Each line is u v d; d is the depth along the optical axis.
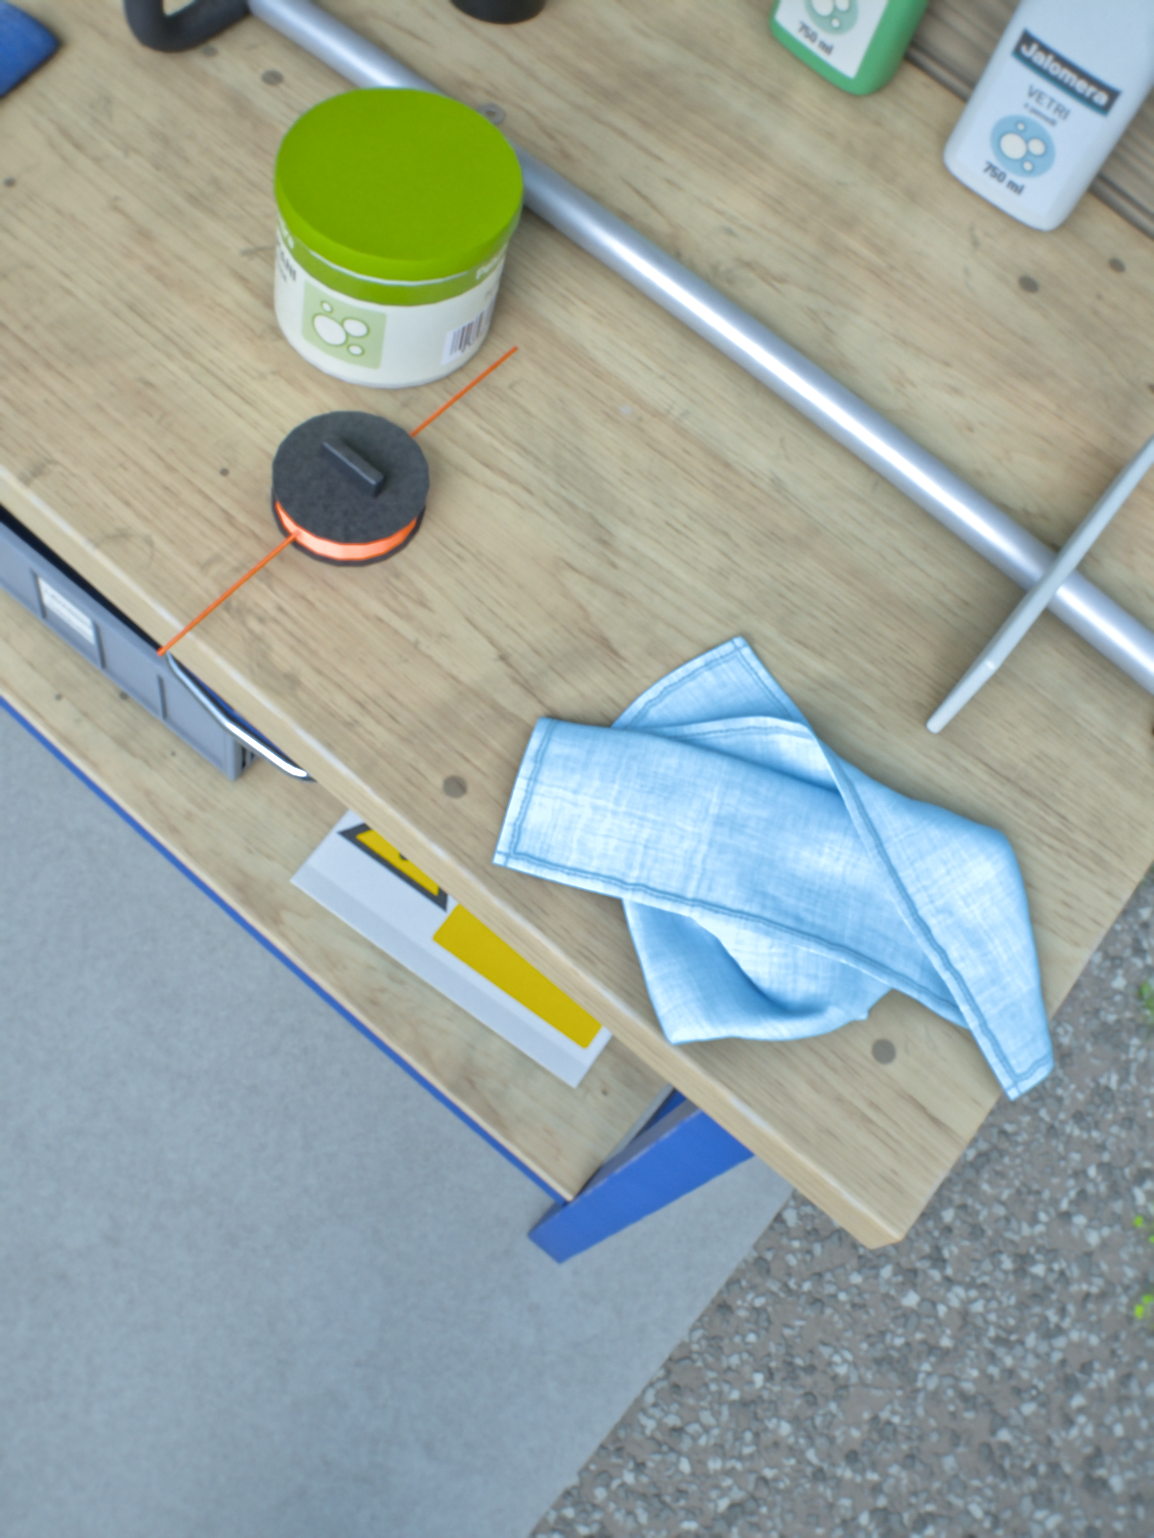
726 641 0.772
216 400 0.772
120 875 1.532
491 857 0.703
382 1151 1.474
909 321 0.886
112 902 1.519
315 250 0.706
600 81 0.920
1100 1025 1.678
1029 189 0.914
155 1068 1.463
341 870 1.318
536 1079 1.281
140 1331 1.364
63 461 0.742
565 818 0.709
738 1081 0.683
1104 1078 1.653
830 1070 0.693
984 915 0.719
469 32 0.917
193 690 0.813
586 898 0.704
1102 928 0.749
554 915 0.698
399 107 0.739
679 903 0.693
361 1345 1.398
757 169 0.913
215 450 0.760
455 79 0.897
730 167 0.909
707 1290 1.479
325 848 1.323
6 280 0.779
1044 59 0.839
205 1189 1.427
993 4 0.936
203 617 0.709
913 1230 1.545
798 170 0.920
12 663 1.337
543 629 0.755
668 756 0.717
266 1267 1.409
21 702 1.324
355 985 1.284
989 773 0.772
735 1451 1.425
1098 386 0.896
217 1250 1.407
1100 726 0.797
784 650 0.777
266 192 0.834
